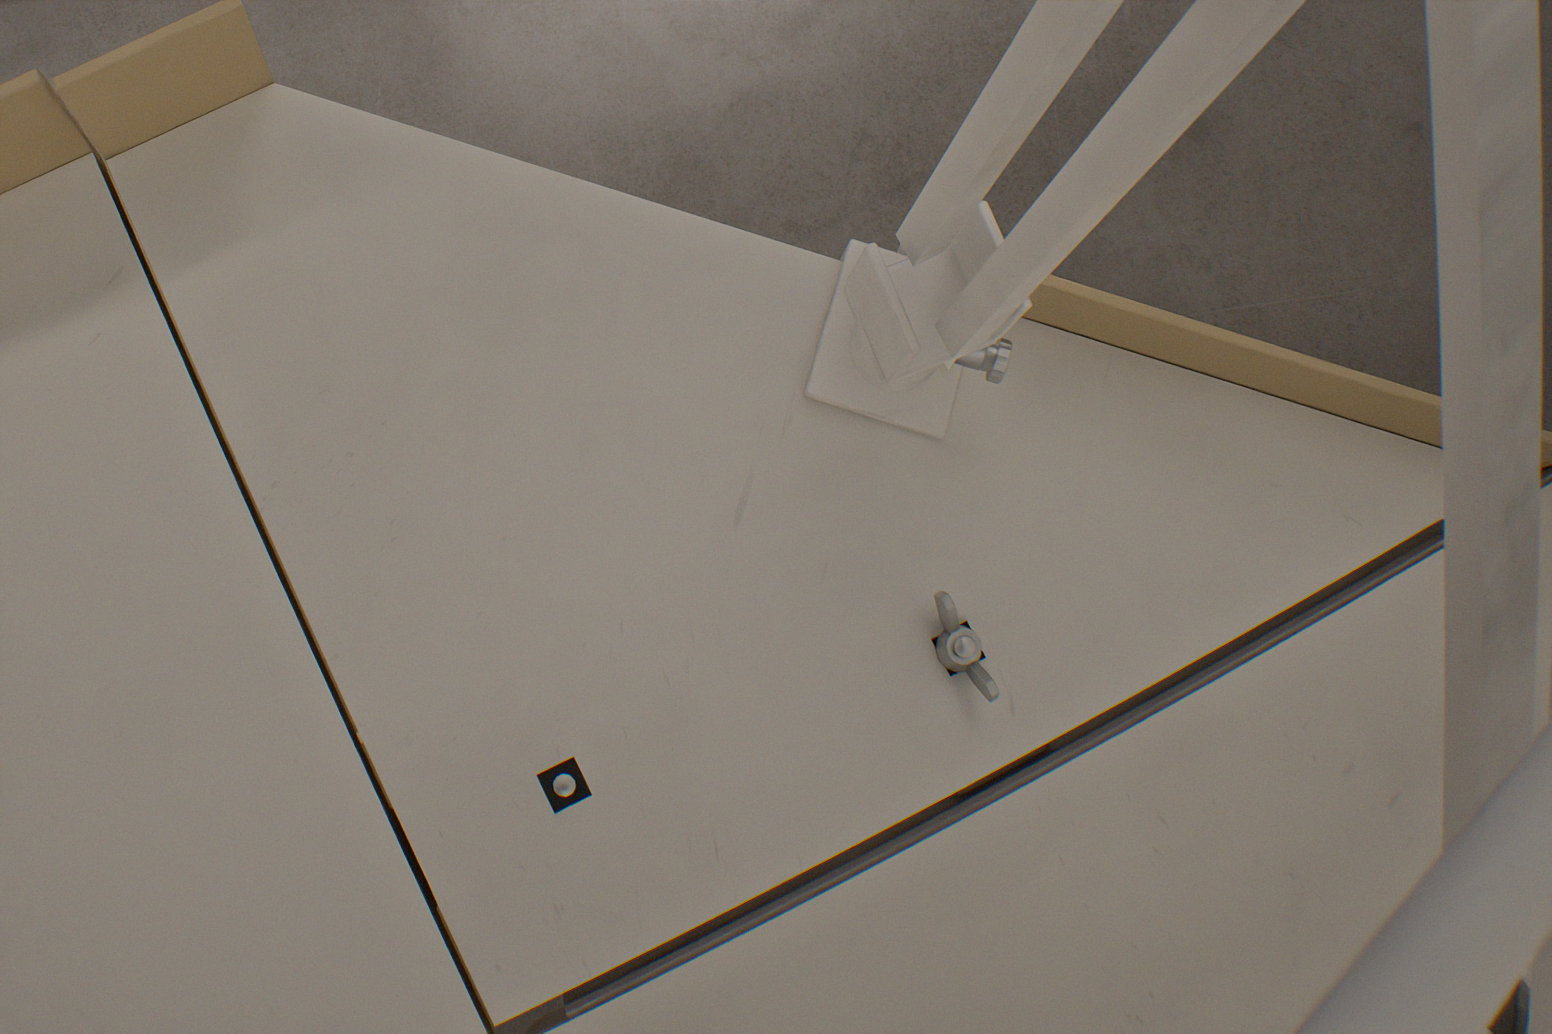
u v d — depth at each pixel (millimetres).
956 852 519
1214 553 541
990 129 397
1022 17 1503
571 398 560
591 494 552
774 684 534
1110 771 524
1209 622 535
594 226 575
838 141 1477
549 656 539
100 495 555
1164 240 1447
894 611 539
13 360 567
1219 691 530
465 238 575
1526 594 257
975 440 553
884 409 551
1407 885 512
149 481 556
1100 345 560
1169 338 538
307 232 576
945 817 524
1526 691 265
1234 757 524
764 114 1485
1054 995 507
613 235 574
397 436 558
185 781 531
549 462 555
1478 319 234
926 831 522
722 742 530
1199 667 546
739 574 544
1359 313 1426
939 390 553
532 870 521
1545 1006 269
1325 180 1457
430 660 539
